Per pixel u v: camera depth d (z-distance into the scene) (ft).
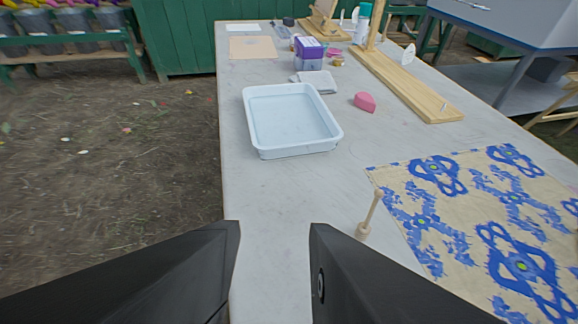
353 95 2.245
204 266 0.175
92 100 6.253
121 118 5.752
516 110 5.627
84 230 3.662
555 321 0.965
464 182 1.511
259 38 3.211
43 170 4.464
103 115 5.794
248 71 2.488
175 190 4.315
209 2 6.077
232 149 1.616
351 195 1.391
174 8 5.964
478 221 1.304
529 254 1.177
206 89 6.974
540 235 1.259
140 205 4.046
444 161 1.644
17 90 6.200
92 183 4.316
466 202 1.395
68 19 5.681
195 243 0.180
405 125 1.937
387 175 1.518
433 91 2.288
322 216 1.278
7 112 5.691
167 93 6.700
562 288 1.063
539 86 6.720
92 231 3.659
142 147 5.071
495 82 6.715
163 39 6.354
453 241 1.209
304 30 3.610
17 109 5.799
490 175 1.570
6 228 3.597
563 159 1.741
